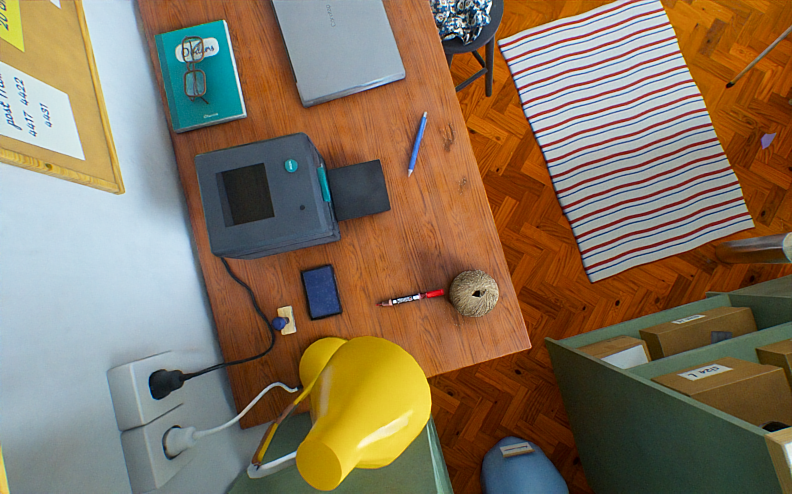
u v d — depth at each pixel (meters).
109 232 0.501
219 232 0.522
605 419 1.060
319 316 0.648
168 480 0.445
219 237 0.522
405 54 0.692
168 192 0.667
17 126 0.397
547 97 1.452
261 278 0.664
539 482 1.106
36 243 0.394
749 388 0.789
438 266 0.665
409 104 0.686
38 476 0.335
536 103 1.446
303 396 0.532
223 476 0.600
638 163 1.434
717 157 1.430
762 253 1.223
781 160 1.442
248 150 0.531
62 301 0.405
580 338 1.297
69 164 0.452
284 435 0.748
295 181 0.527
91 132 0.504
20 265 0.371
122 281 0.500
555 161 1.429
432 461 0.492
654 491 0.900
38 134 0.420
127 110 0.614
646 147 1.439
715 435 0.643
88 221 0.471
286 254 0.667
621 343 1.211
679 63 1.457
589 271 1.401
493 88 1.463
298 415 0.856
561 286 1.409
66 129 0.461
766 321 1.191
